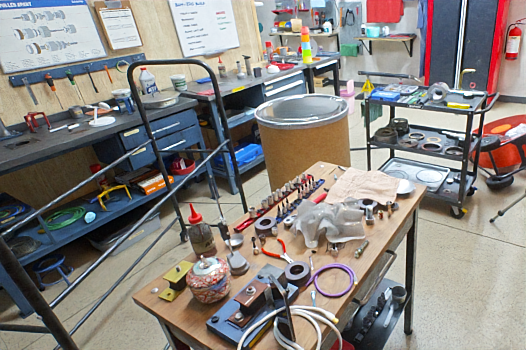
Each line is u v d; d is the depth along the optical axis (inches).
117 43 92.48
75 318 72.39
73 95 87.92
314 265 37.37
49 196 87.74
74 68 86.40
